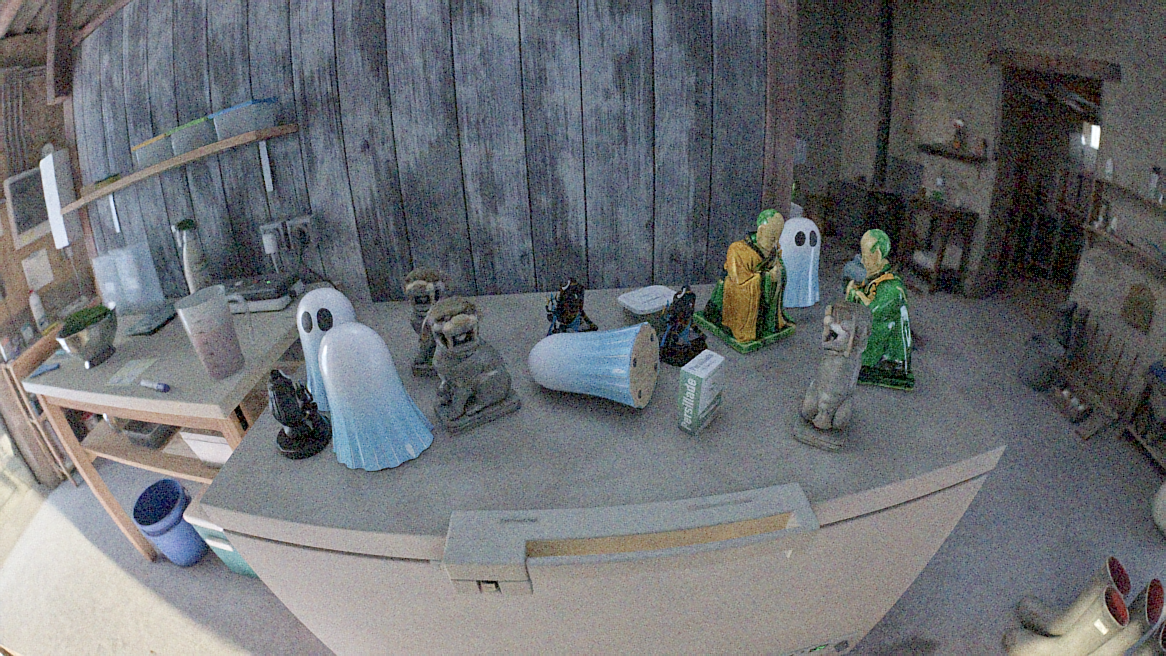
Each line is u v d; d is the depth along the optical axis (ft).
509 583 1.472
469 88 3.180
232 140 2.556
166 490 3.760
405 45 2.971
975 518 3.875
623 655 2.209
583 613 1.901
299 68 2.933
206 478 2.735
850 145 14.947
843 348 1.795
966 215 8.884
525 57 3.101
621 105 3.306
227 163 3.205
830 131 15.254
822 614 2.227
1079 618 1.537
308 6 2.696
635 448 1.996
